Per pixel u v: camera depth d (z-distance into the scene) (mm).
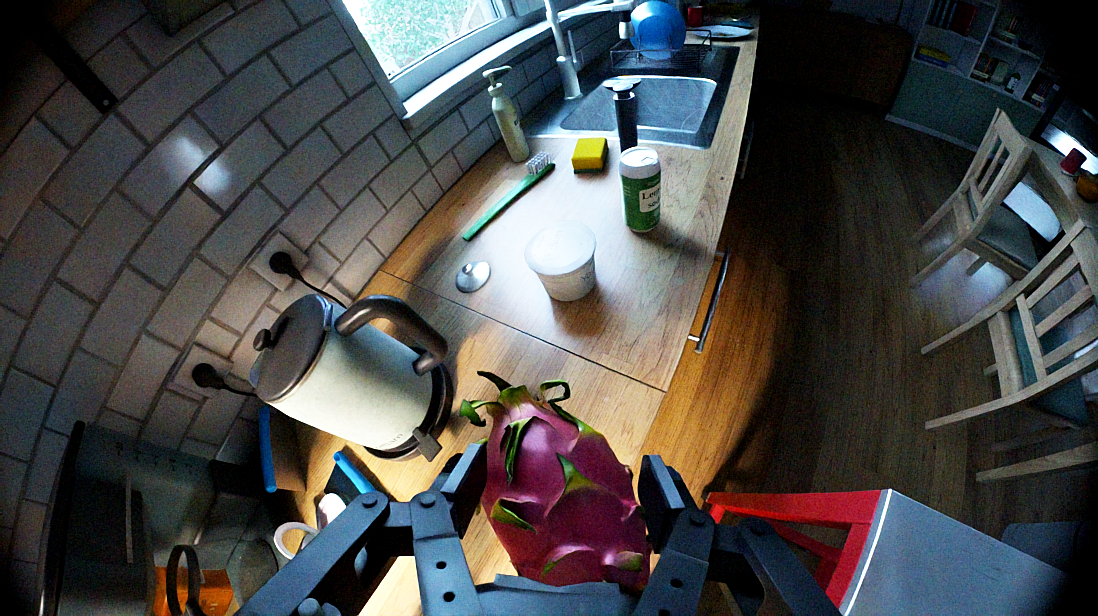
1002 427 509
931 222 886
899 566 142
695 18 1000
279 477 361
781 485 854
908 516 160
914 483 636
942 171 1147
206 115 259
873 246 1138
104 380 219
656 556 878
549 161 610
